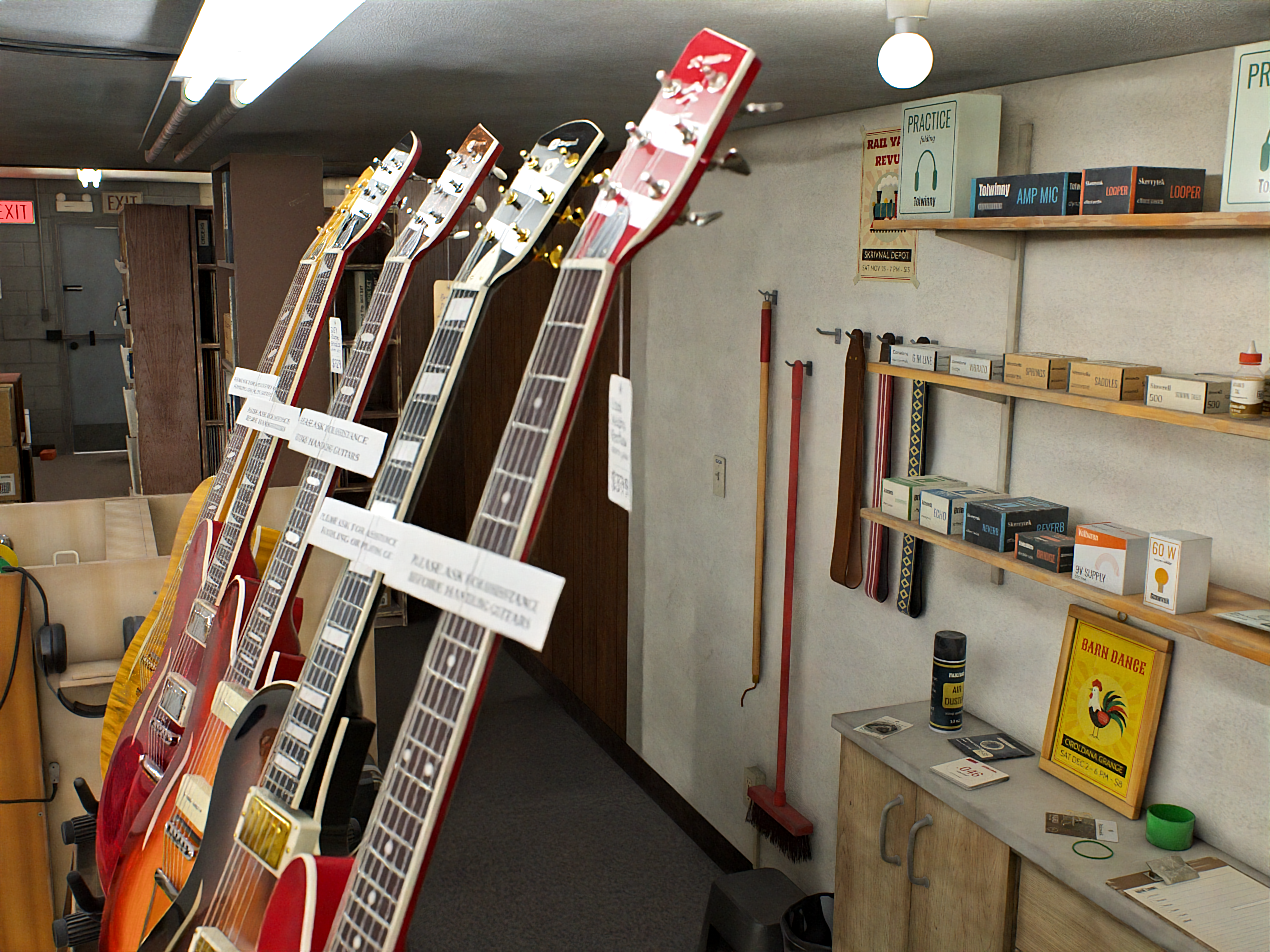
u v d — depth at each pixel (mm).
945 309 2680
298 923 804
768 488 3453
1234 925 1842
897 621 2916
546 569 5293
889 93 2616
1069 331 2339
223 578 1552
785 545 3384
